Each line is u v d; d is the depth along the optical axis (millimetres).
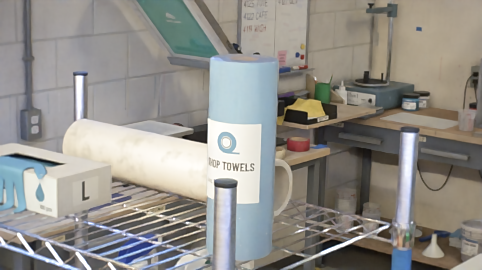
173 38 4337
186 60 4435
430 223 5962
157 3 4148
